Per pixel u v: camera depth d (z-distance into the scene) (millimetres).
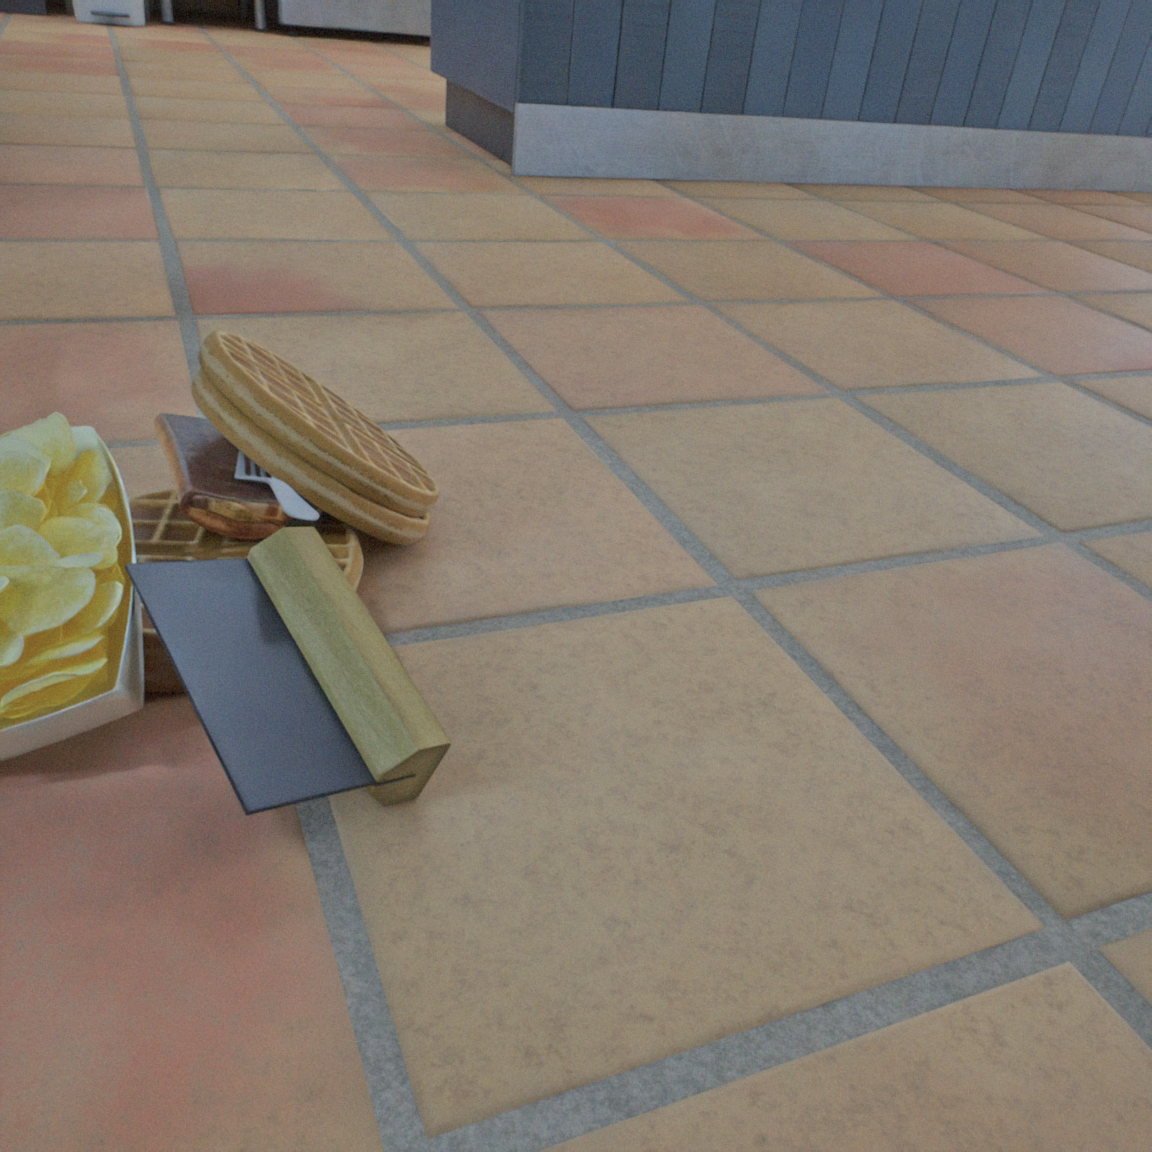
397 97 2576
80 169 1544
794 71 1959
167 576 482
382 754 453
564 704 559
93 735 502
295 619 493
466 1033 385
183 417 666
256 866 443
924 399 1039
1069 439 984
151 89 2283
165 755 495
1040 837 507
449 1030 385
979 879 478
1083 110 2274
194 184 1534
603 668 591
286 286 1150
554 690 569
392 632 603
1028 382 1127
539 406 921
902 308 1333
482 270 1288
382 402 893
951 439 952
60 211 1326
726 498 799
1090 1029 414
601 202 1719
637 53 1824
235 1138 343
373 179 1693
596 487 792
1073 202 2220
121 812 461
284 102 2321
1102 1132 376
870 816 507
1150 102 2336
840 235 1684
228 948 406
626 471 827
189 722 517
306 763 440
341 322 1063
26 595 464
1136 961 446
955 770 544
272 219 1401
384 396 905
